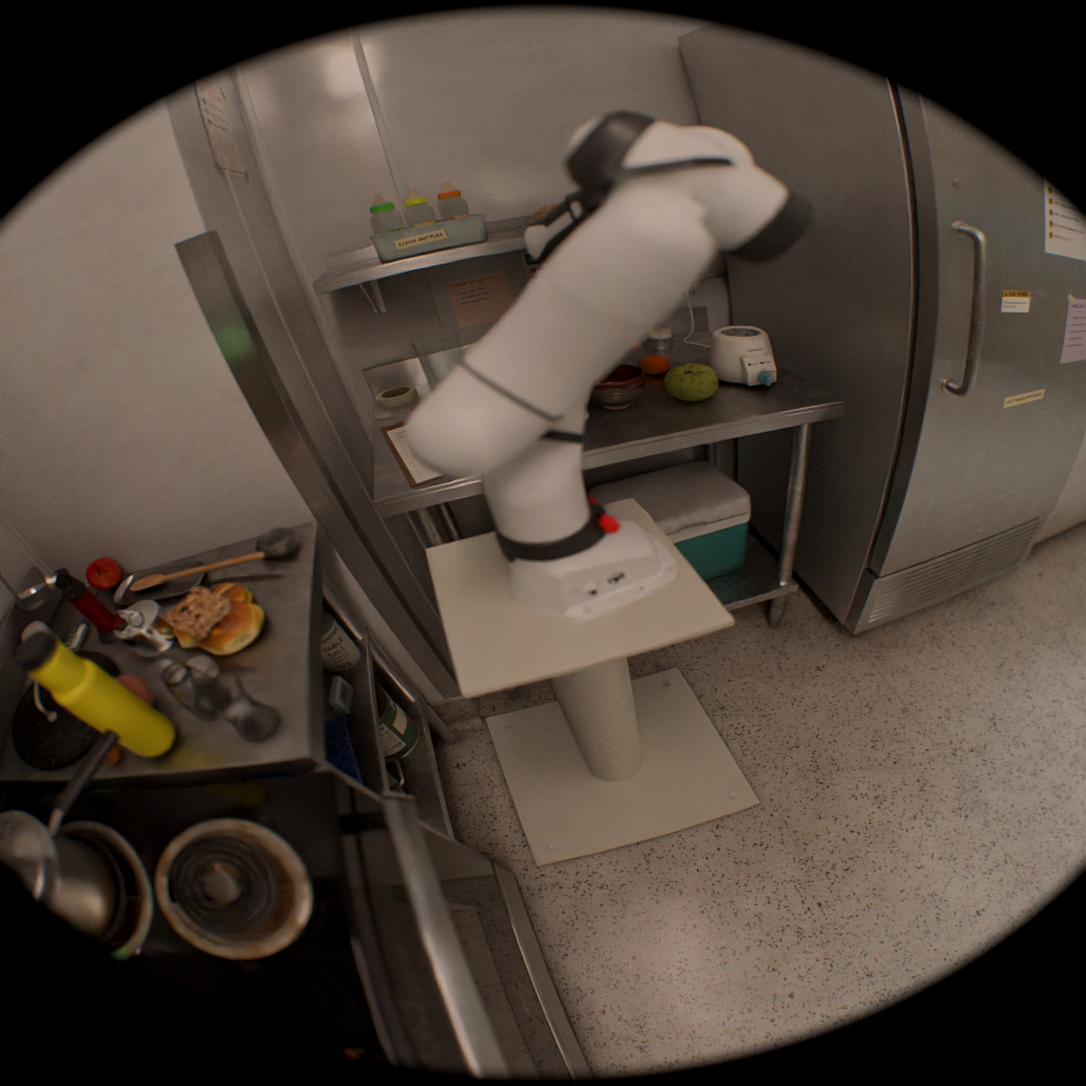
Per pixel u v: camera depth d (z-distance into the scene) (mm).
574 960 915
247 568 859
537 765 1391
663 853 1133
